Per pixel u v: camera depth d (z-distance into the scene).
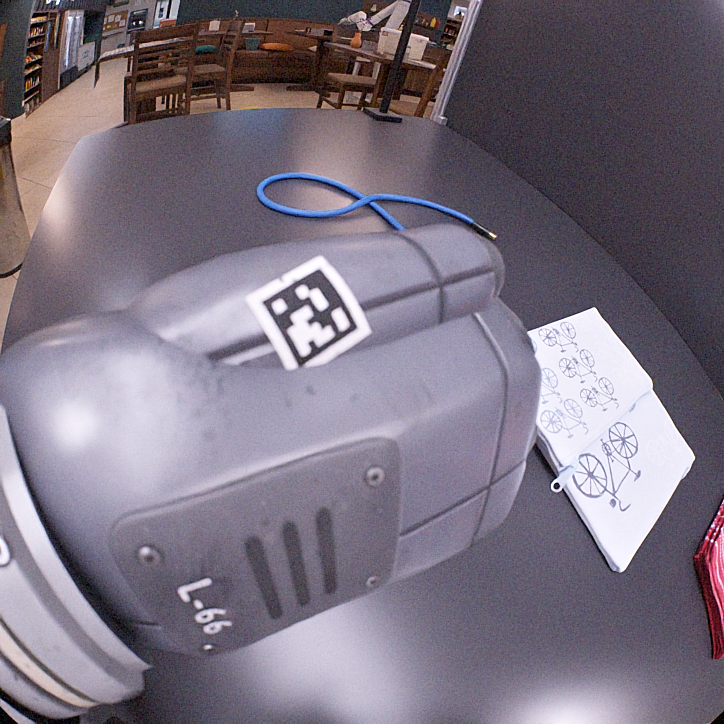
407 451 0.052
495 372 0.060
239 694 0.103
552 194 0.556
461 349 0.059
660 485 0.211
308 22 3.268
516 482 0.078
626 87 0.343
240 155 0.406
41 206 1.365
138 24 5.918
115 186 0.320
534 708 0.109
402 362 0.054
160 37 1.284
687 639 0.124
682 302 0.391
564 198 0.537
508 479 0.073
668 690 0.090
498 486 0.071
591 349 0.287
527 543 0.182
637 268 0.451
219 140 0.431
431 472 0.056
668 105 0.293
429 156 0.533
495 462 0.066
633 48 0.287
